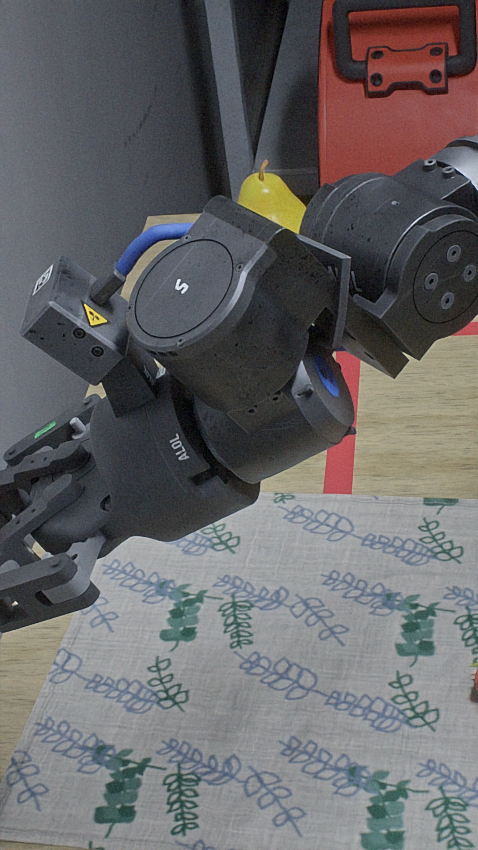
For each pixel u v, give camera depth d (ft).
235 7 12.262
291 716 2.979
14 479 2.536
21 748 3.013
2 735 3.055
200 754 2.932
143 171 8.502
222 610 3.264
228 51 8.967
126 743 2.983
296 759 2.886
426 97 6.766
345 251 2.268
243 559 3.394
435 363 3.937
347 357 4.019
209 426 2.262
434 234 2.183
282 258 2.099
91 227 7.280
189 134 9.962
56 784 2.921
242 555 3.406
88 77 7.364
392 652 3.085
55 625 3.306
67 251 6.829
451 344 4.000
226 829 2.772
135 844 2.773
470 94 6.718
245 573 3.353
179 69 9.724
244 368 2.117
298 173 9.321
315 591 3.270
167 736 2.983
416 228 2.188
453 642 3.084
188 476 2.265
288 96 10.240
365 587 3.259
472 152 2.307
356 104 6.842
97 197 7.426
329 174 6.899
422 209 2.213
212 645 3.177
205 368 2.107
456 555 3.302
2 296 5.859
